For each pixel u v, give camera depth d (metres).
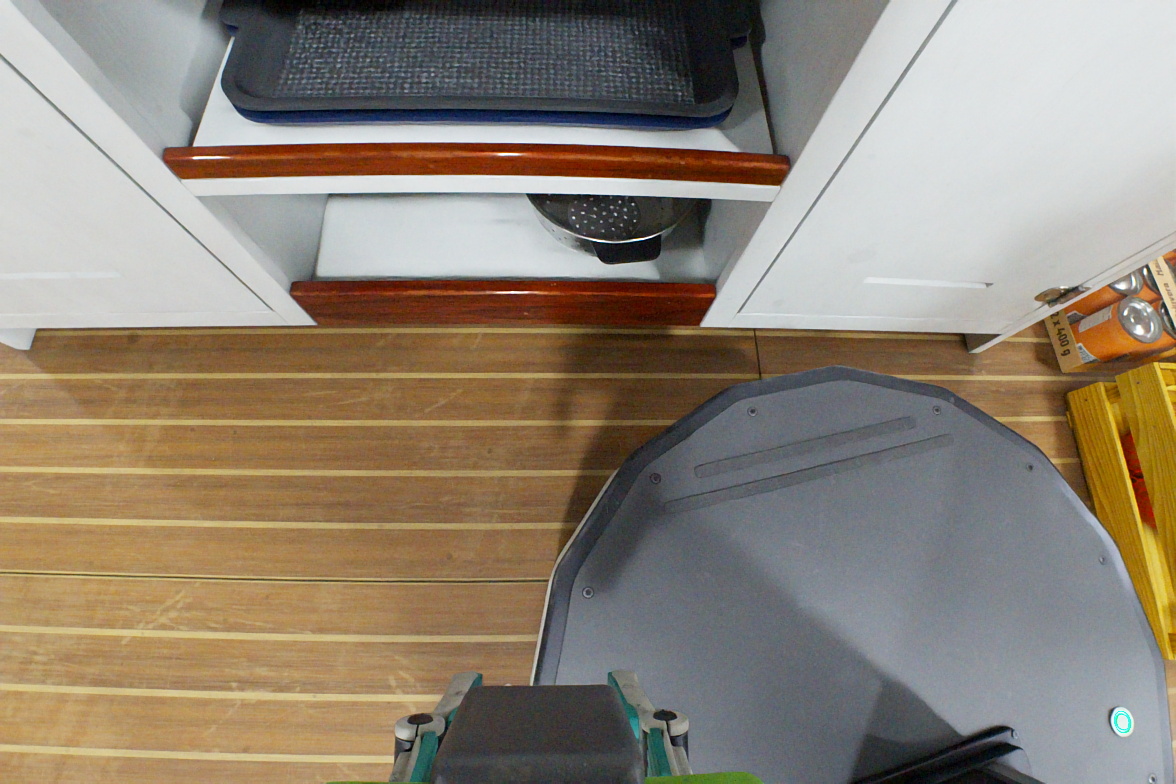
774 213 0.438
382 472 0.643
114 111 0.308
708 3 0.428
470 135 0.403
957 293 0.575
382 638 0.583
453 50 0.410
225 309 0.573
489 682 0.577
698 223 0.684
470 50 0.409
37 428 0.625
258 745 0.537
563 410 0.684
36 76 0.278
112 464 0.619
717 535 0.391
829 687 0.362
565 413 0.683
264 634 0.574
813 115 0.349
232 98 0.357
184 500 0.613
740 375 0.716
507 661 0.586
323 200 0.646
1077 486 0.700
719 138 0.419
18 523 0.587
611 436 0.677
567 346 0.712
